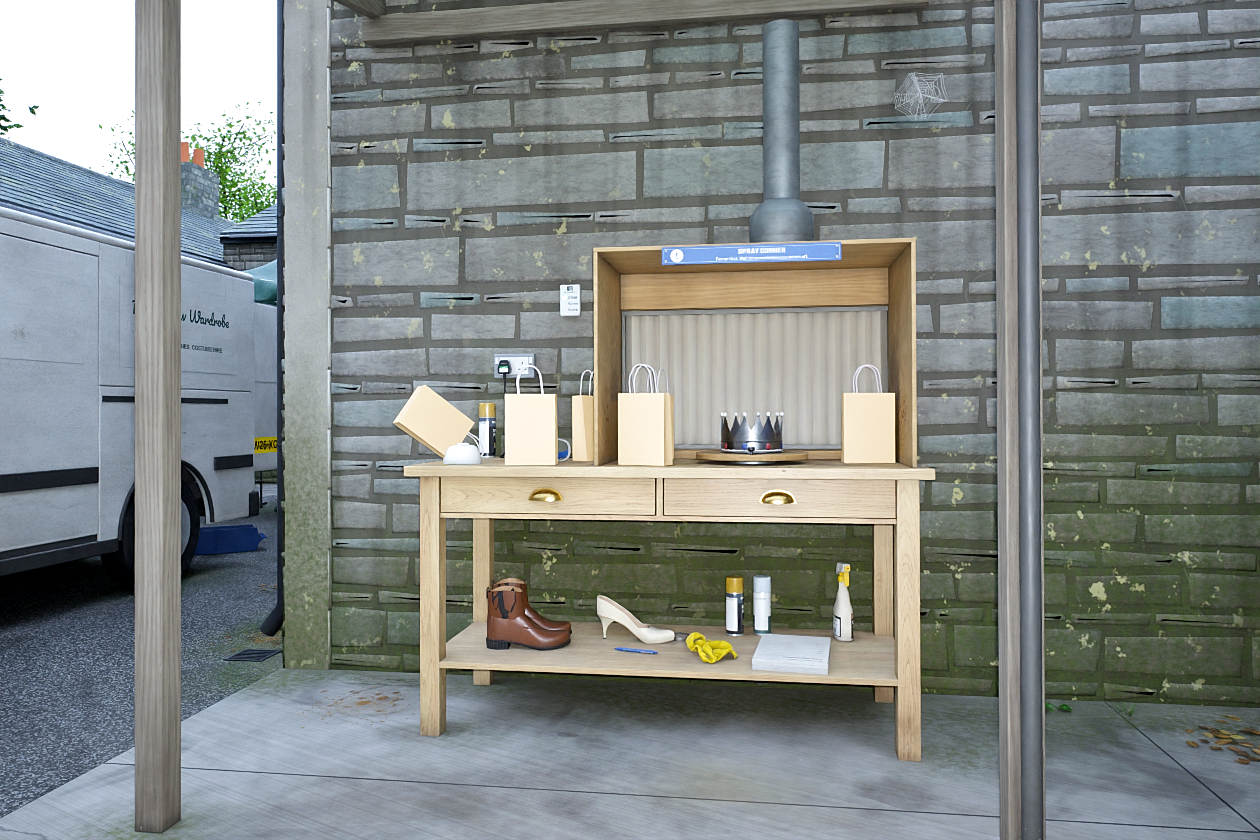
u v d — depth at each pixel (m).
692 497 2.495
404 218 3.246
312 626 3.277
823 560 3.018
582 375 2.874
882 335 2.857
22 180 10.272
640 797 2.177
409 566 3.235
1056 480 2.910
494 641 2.727
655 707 2.842
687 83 3.097
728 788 2.227
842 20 3.011
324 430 3.275
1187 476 2.852
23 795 2.201
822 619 3.017
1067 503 2.905
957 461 2.956
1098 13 2.900
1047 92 2.916
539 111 3.167
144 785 2.002
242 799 2.173
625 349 2.974
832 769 2.343
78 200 11.039
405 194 3.246
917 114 2.982
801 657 2.520
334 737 2.588
